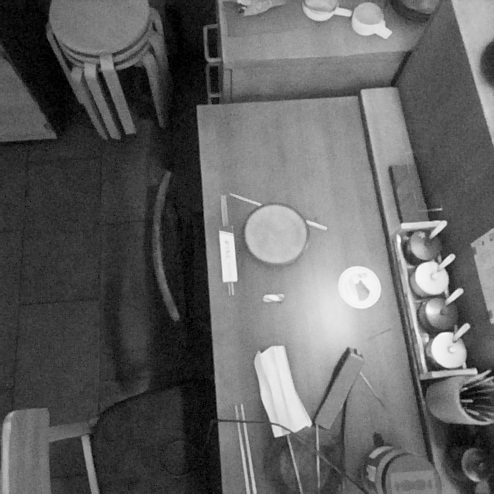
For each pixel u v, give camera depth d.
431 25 1.004
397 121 1.174
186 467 1.204
